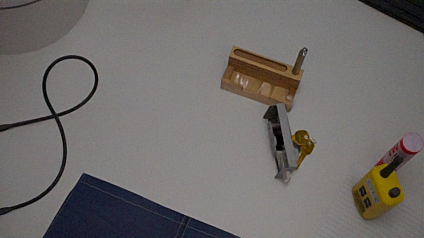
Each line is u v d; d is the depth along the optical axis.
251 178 0.962
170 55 1.032
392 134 0.994
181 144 0.978
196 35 1.046
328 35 1.053
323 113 1.003
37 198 0.936
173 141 0.980
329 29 1.057
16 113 0.989
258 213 0.943
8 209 0.927
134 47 1.035
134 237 0.924
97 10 1.058
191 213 0.940
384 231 0.939
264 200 0.951
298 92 1.015
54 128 0.982
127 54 1.030
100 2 1.063
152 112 0.996
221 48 1.039
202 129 0.988
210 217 0.939
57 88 1.006
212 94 1.010
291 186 0.959
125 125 0.987
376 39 1.053
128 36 1.042
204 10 1.063
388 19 1.066
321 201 0.952
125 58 1.028
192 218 0.936
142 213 0.936
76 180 0.954
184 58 1.031
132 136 0.981
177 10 1.062
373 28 1.060
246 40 1.046
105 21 1.051
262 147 0.980
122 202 0.941
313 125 0.995
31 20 0.940
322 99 1.012
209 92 1.011
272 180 0.962
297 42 1.047
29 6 0.905
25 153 0.966
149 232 0.927
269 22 1.059
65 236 0.922
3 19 0.910
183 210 0.942
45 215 0.934
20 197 0.942
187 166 0.966
